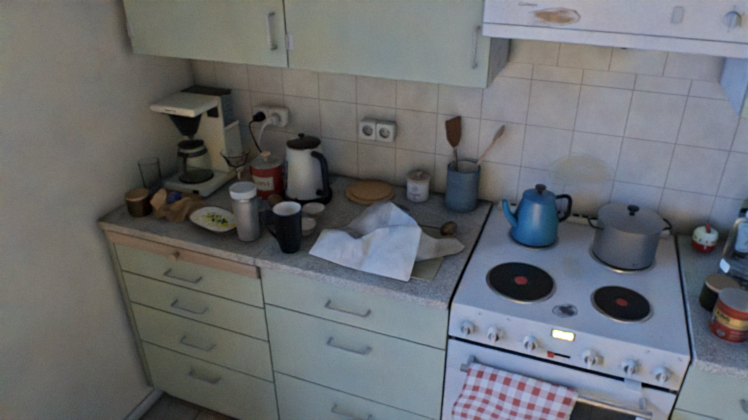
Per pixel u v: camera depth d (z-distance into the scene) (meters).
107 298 1.998
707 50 1.125
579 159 1.807
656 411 1.416
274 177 1.976
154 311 2.032
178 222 1.873
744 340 1.340
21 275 1.652
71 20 1.661
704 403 1.363
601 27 1.180
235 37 1.699
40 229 1.688
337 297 1.658
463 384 1.620
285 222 1.628
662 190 1.754
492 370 1.488
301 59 1.650
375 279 1.587
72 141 1.743
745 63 1.313
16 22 1.500
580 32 1.200
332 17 1.555
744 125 1.583
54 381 1.832
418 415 1.763
